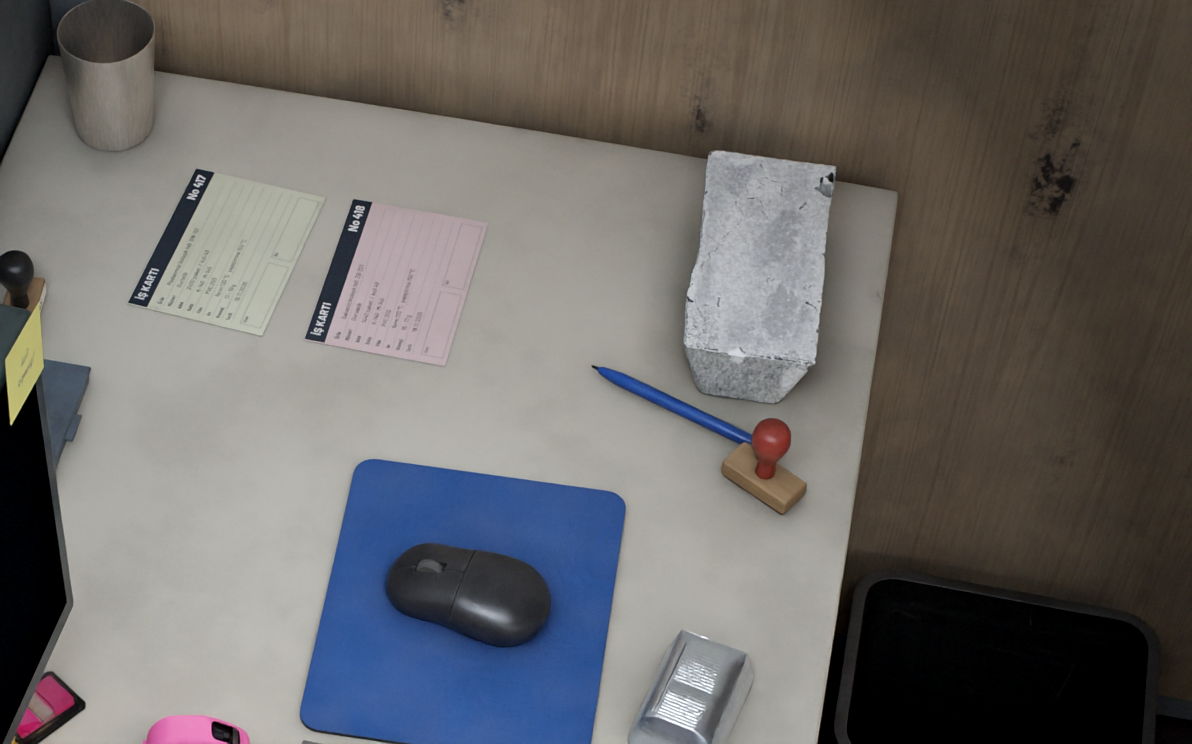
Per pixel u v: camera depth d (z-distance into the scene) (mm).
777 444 1792
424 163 2038
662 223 1998
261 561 1816
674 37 1976
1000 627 2372
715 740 1700
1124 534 2301
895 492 2331
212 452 1873
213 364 1921
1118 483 2250
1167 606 2365
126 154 2048
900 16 1907
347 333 1935
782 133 2027
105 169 2039
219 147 2051
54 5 2104
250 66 2105
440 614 1758
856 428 1878
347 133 2058
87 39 2030
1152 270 2044
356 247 1985
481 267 1973
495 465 1863
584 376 1910
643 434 1877
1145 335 2102
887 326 2168
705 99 2018
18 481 1509
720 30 1960
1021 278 2087
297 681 1758
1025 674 2409
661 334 1932
